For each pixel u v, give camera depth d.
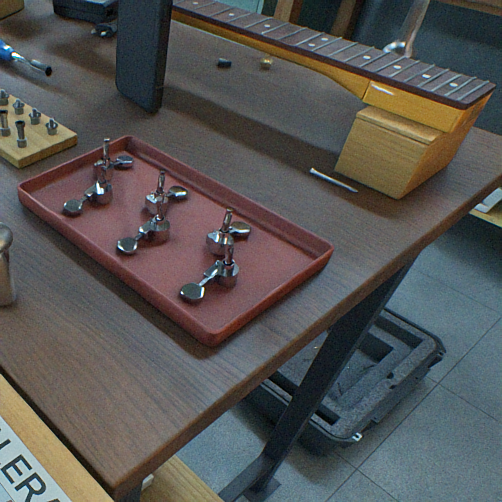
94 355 0.357
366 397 1.179
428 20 1.757
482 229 1.773
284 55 0.507
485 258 1.674
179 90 0.628
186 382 0.340
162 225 0.420
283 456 1.032
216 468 1.211
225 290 0.391
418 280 1.614
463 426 1.270
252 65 0.671
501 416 1.286
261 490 1.168
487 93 0.423
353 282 0.399
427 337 1.293
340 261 0.415
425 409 1.305
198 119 0.578
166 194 0.457
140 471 0.308
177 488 0.984
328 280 0.401
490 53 1.673
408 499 1.152
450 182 0.485
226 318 0.372
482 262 1.662
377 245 0.427
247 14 0.549
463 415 1.291
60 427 0.320
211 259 0.415
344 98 0.603
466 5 1.301
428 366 1.282
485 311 1.521
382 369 1.277
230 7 0.568
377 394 1.184
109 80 0.651
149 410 0.326
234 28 0.533
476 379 1.362
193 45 0.720
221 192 0.463
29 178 0.507
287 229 0.427
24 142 0.519
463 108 0.411
